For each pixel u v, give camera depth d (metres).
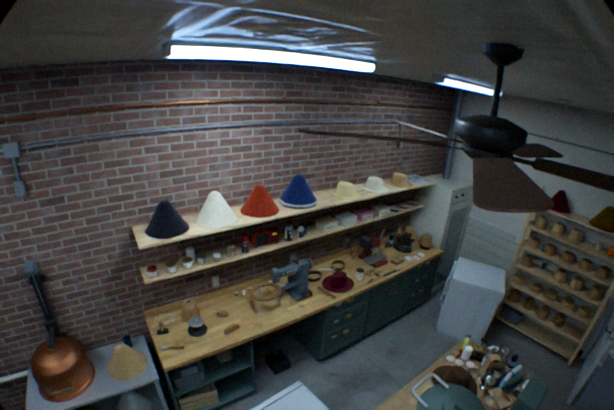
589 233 3.145
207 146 2.491
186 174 2.467
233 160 2.672
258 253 2.866
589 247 3.012
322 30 0.968
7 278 1.831
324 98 2.997
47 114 1.683
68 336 2.242
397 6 0.576
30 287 1.956
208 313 2.786
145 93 2.066
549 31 0.540
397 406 2.077
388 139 0.952
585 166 3.073
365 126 3.435
